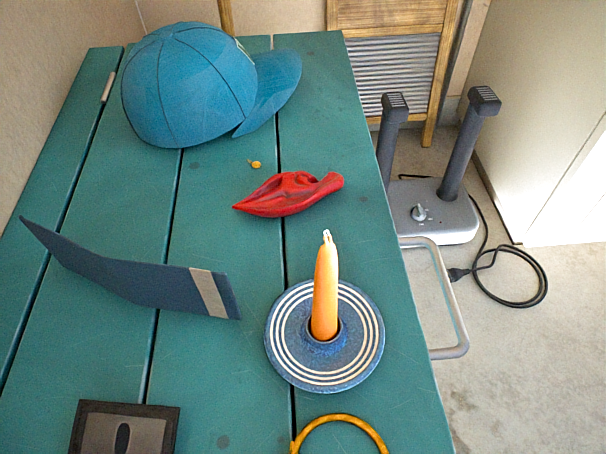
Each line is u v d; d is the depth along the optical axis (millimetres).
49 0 566
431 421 315
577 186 759
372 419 317
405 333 359
